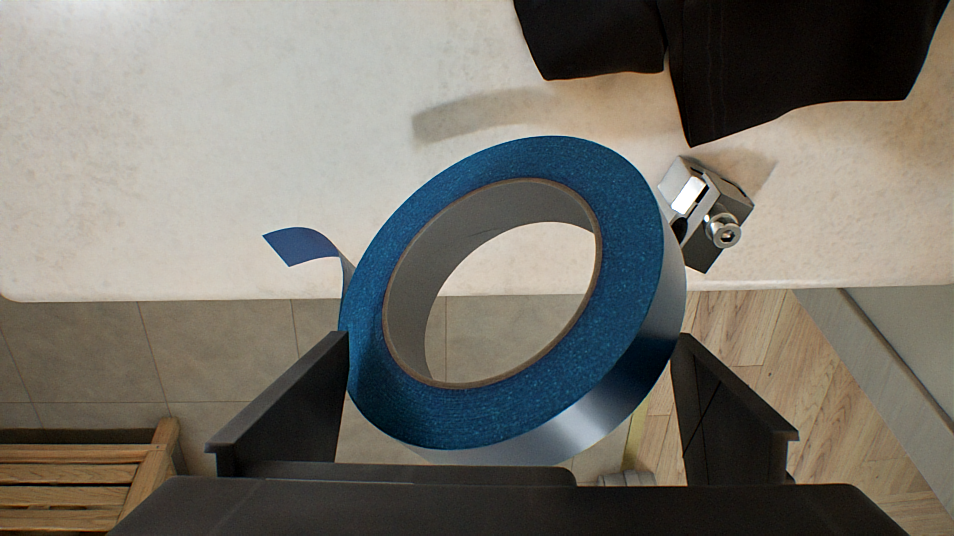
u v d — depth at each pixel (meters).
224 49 0.308
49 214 0.345
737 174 0.361
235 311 1.417
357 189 0.351
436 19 0.309
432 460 0.180
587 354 0.160
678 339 0.175
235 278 0.373
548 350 0.166
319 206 0.354
